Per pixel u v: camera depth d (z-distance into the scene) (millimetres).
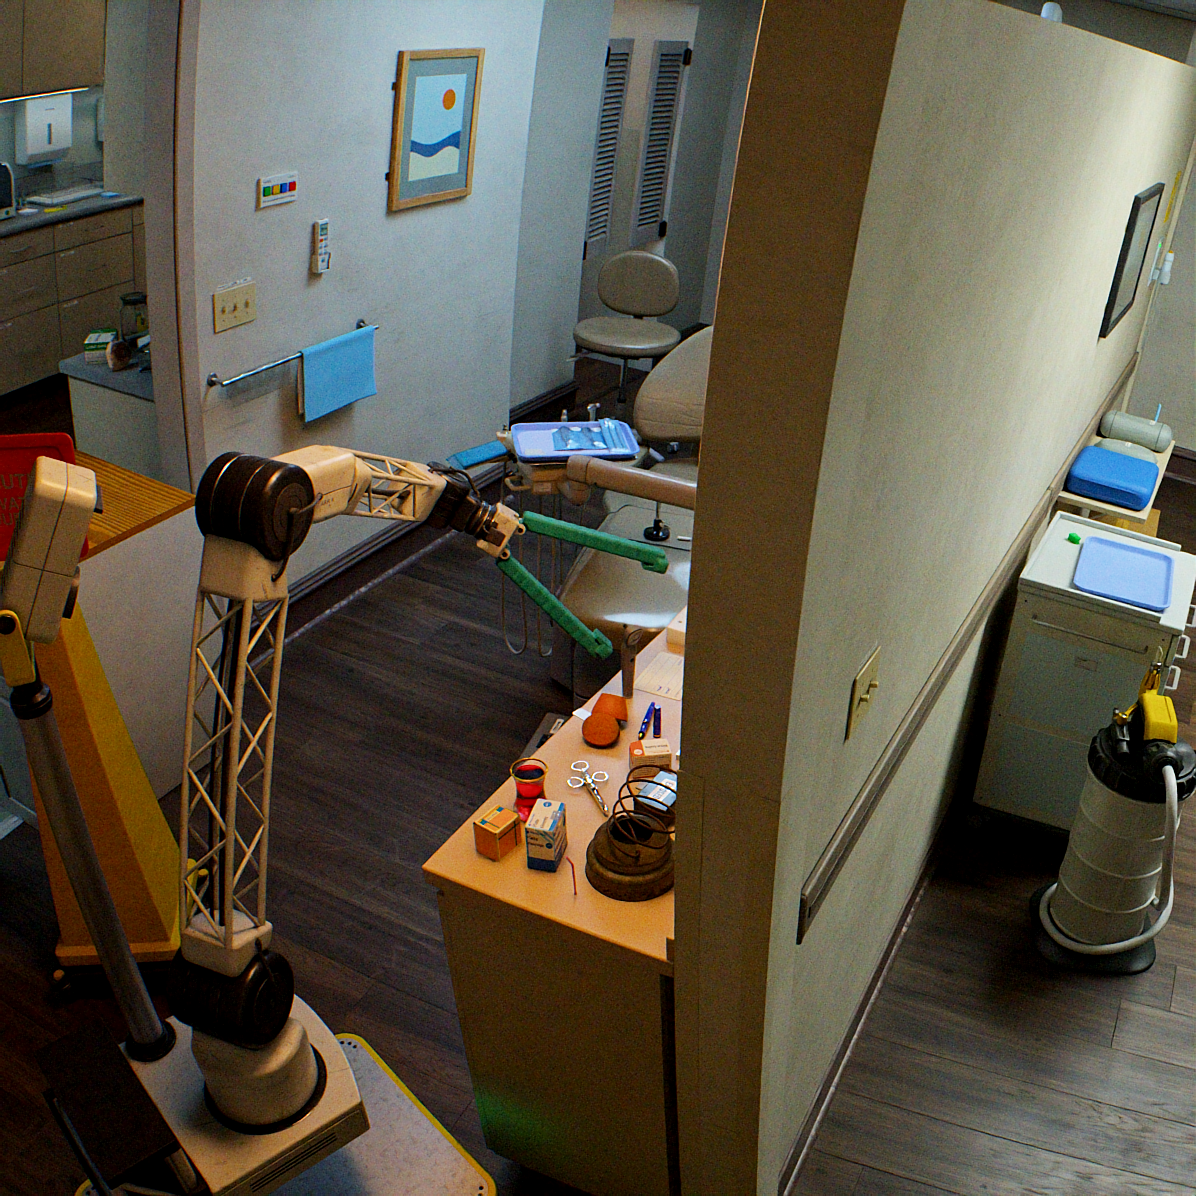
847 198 1049
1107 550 3250
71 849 1174
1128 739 2763
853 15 965
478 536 1789
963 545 2308
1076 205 2369
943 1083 2541
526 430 2979
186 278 2324
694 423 3769
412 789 2825
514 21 3297
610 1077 1737
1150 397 6274
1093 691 3077
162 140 2118
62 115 3838
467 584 3746
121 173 2264
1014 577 3266
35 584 1000
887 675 1943
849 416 1232
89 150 4185
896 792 2349
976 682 3109
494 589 3767
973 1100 2522
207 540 1191
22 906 2003
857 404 1247
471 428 3950
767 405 1159
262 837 1325
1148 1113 2617
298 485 1249
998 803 3289
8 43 3232
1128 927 2999
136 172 2261
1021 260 1994
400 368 3406
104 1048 1213
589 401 5407
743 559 1247
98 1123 1119
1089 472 3646
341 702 3023
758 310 1111
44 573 1005
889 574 1745
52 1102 1187
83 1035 1212
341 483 1376
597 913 1604
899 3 956
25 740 1081
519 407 4738
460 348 3716
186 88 2081
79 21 3571
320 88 2562
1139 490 3642
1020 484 2841
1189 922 3257
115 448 2674
